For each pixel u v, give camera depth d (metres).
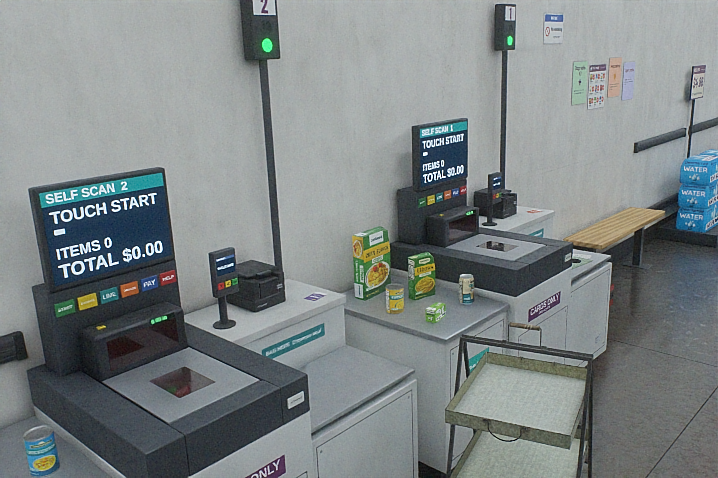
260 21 2.359
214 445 1.693
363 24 2.870
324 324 2.470
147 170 2.041
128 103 2.137
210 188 2.420
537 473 2.124
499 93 3.759
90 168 2.078
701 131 6.617
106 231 1.969
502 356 2.298
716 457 2.835
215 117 2.388
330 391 2.213
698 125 6.435
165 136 2.253
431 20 3.208
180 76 2.259
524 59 3.902
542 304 2.959
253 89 2.493
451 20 3.325
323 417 2.054
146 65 2.162
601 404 3.293
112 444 1.669
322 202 2.854
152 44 2.166
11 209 1.924
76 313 1.951
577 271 3.304
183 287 2.401
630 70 5.063
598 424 3.119
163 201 2.094
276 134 2.608
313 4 2.644
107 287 2.011
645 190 5.716
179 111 2.277
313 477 1.996
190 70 2.284
